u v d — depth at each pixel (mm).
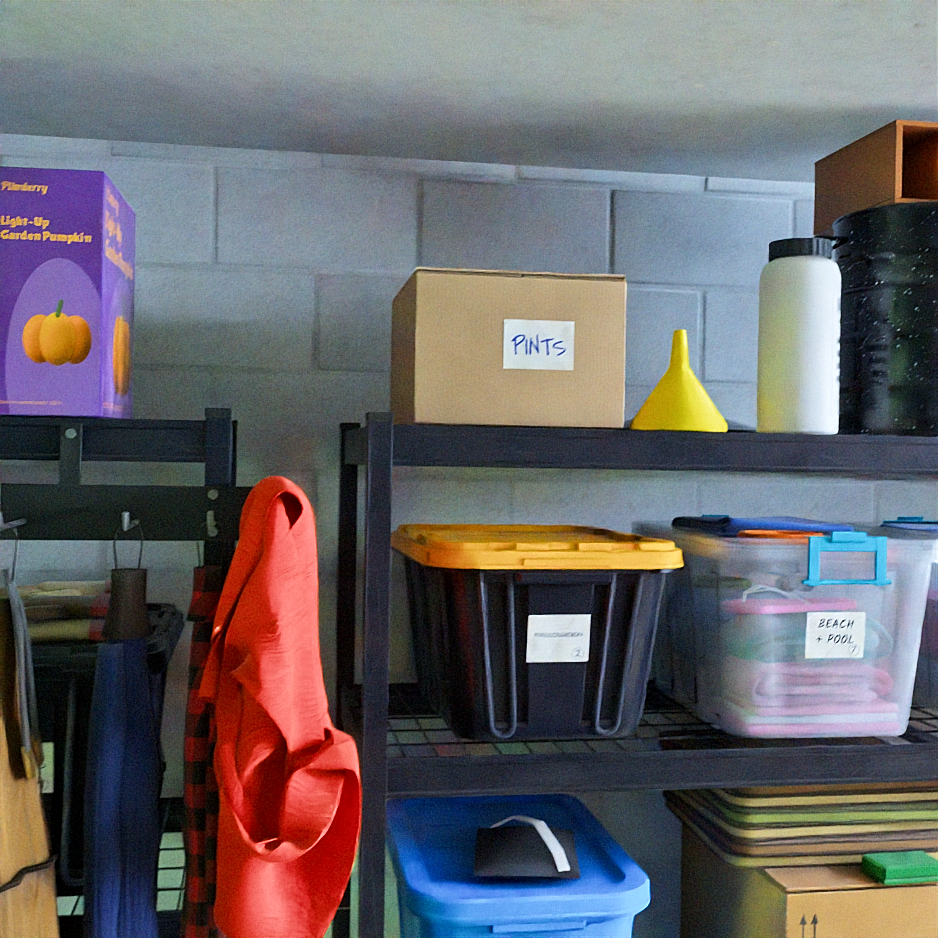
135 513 1741
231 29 1731
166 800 2339
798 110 2078
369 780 1808
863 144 2120
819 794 2023
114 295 1824
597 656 1944
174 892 2390
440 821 2273
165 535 1748
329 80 1957
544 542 1901
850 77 1897
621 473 2542
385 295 2452
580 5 1617
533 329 1865
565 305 1873
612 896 1873
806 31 1699
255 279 2406
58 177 1716
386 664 1811
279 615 1565
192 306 2385
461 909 1835
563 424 1875
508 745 2509
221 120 2201
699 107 2070
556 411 1872
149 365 2374
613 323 1885
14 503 1712
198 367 2392
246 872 1589
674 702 2312
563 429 1858
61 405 1719
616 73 1897
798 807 2035
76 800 1797
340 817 1657
